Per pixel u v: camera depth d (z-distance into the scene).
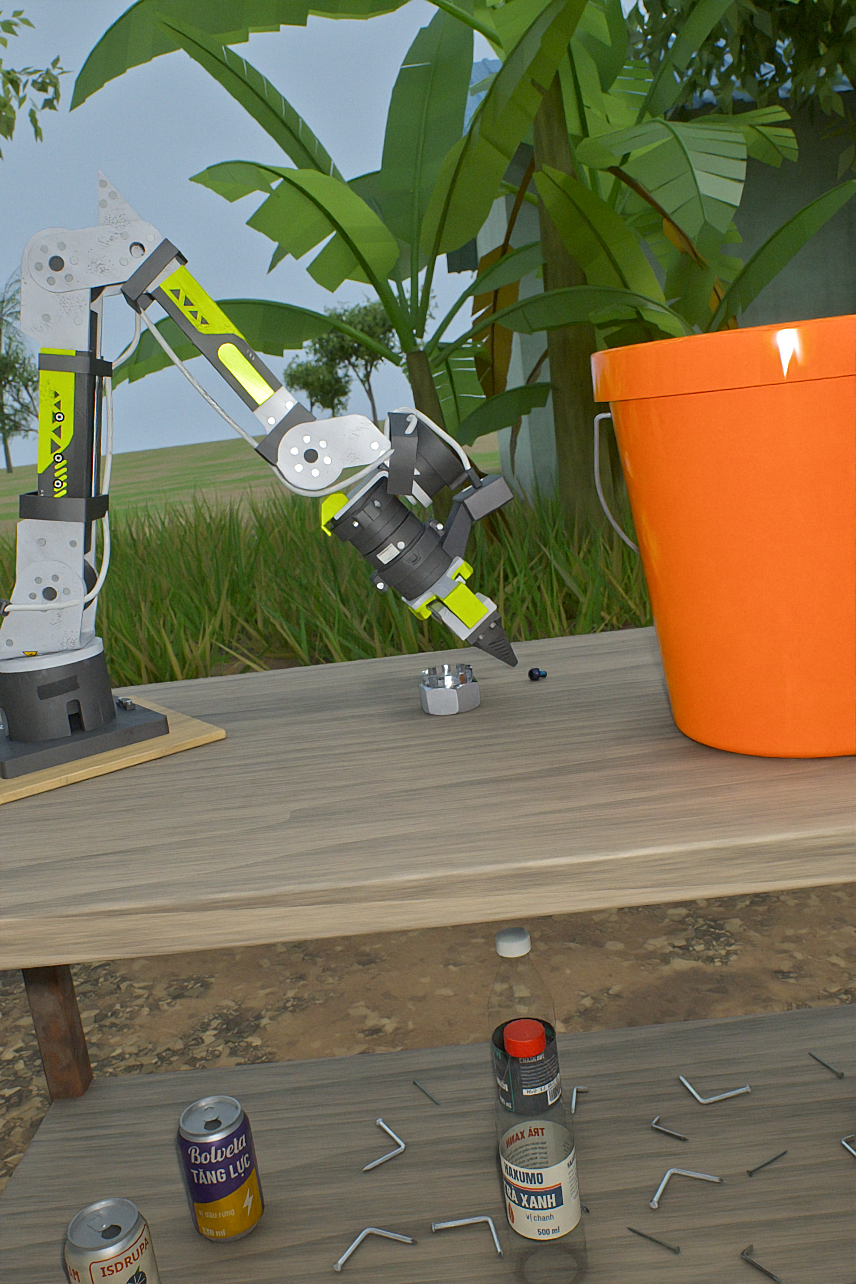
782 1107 1.078
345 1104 1.171
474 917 0.621
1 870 0.698
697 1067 1.159
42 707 0.906
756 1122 1.061
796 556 0.671
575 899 0.618
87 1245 0.847
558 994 1.791
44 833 0.757
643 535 0.757
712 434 0.669
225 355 0.880
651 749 0.776
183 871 0.661
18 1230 1.034
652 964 1.847
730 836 0.614
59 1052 1.231
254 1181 0.992
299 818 0.726
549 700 0.931
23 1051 1.812
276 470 0.947
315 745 0.885
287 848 0.677
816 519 0.661
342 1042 1.729
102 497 0.939
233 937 0.626
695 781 0.704
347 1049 1.708
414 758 0.821
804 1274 0.873
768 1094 1.100
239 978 1.973
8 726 0.941
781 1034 1.197
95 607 0.971
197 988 1.955
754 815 0.639
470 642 0.921
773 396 0.644
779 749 0.718
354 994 1.870
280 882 0.628
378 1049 1.698
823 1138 1.026
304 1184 1.053
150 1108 1.205
